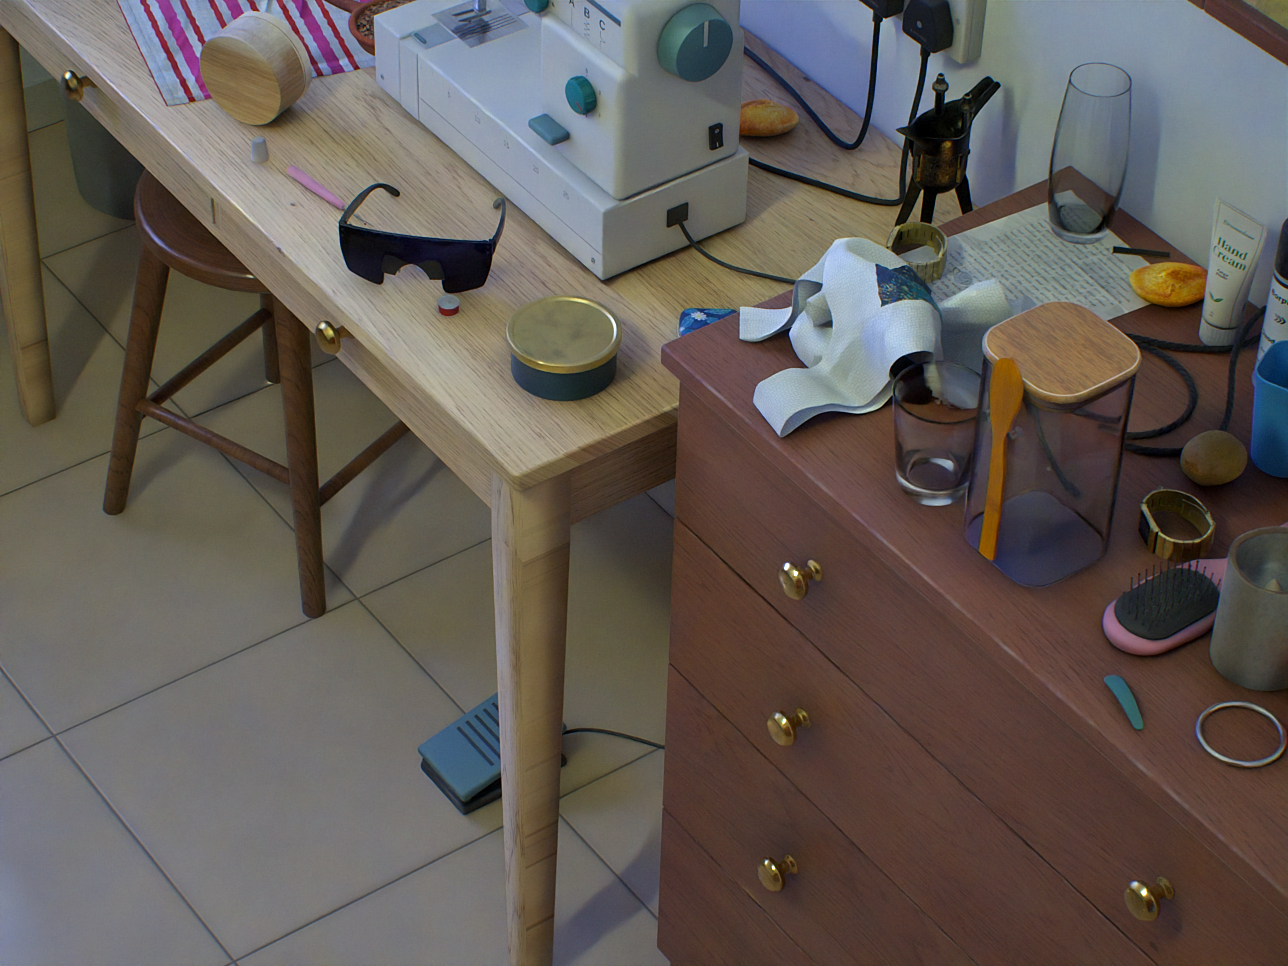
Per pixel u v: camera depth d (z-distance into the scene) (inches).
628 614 146.57
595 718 141.41
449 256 115.24
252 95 123.28
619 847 135.57
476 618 146.15
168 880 133.62
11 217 147.38
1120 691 94.87
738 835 117.70
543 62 115.48
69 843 135.09
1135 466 103.20
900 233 111.51
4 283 150.64
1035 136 117.07
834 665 106.92
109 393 157.92
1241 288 106.17
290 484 142.88
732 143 116.84
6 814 136.28
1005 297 107.68
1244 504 101.89
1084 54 112.86
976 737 100.91
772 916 117.88
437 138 123.98
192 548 149.37
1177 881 94.43
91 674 142.85
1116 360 94.73
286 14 130.36
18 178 146.31
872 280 103.23
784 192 121.73
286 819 136.40
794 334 106.51
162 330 161.83
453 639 145.07
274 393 158.19
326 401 157.80
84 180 168.69
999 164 119.58
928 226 111.54
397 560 149.04
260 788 137.75
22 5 131.24
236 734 140.19
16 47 141.95
